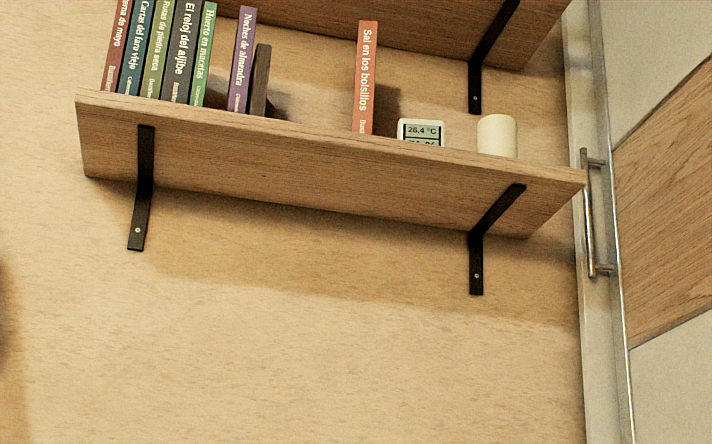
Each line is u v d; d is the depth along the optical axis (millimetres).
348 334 1253
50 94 1293
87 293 1188
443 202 1272
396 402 1229
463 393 1258
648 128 1304
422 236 1345
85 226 1225
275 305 1244
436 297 1309
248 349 1209
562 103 1515
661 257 1218
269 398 1189
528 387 1286
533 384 1290
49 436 1104
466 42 1449
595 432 1244
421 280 1314
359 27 1286
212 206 1282
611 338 1312
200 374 1180
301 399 1199
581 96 1486
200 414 1159
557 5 1351
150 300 1204
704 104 1165
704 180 1140
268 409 1183
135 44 1147
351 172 1200
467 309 1313
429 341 1278
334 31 1439
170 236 1248
